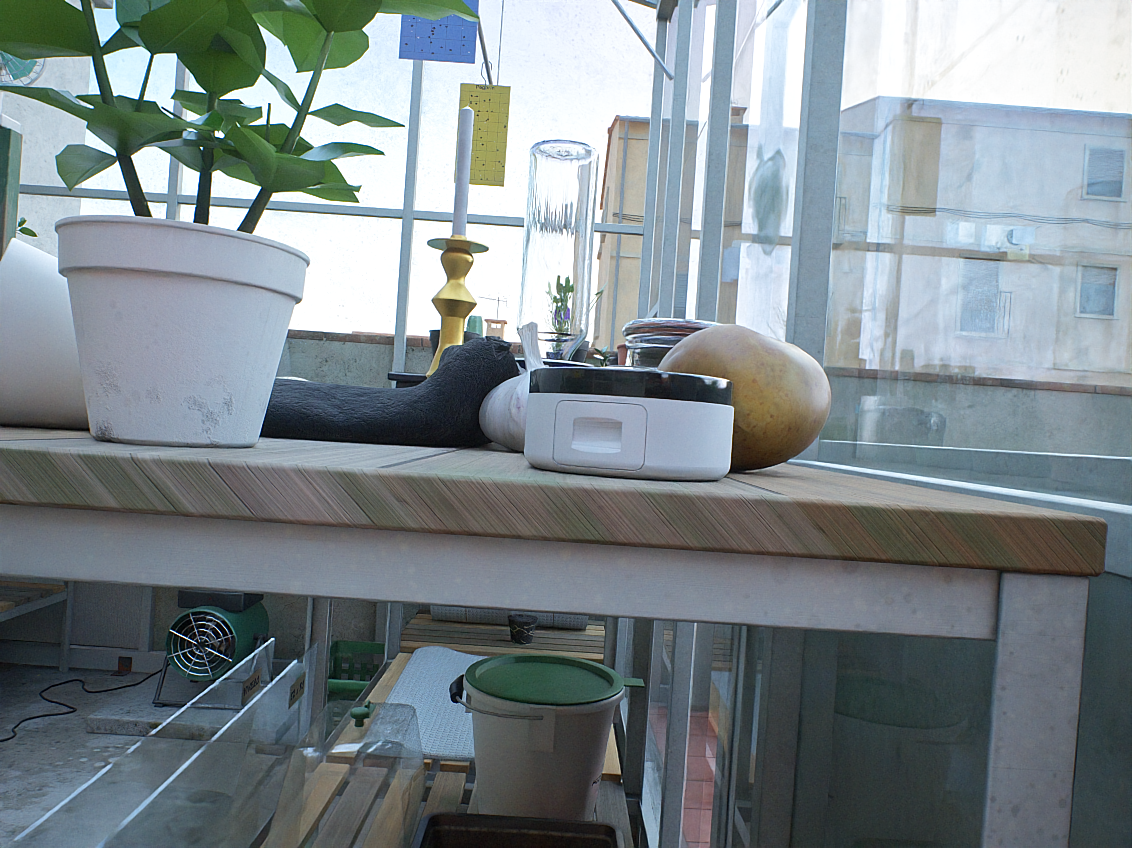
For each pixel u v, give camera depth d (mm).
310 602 1269
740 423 365
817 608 253
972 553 245
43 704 2113
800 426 367
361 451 352
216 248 281
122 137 279
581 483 246
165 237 274
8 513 250
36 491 242
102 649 2415
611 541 245
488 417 453
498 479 245
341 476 243
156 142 285
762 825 747
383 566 251
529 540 252
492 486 243
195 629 2039
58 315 344
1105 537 245
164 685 2206
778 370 364
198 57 320
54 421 361
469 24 1062
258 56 320
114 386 284
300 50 357
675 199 1861
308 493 243
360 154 298
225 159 323
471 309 663
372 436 442
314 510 243
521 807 1057
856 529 244
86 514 251
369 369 2451
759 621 252
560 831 968
